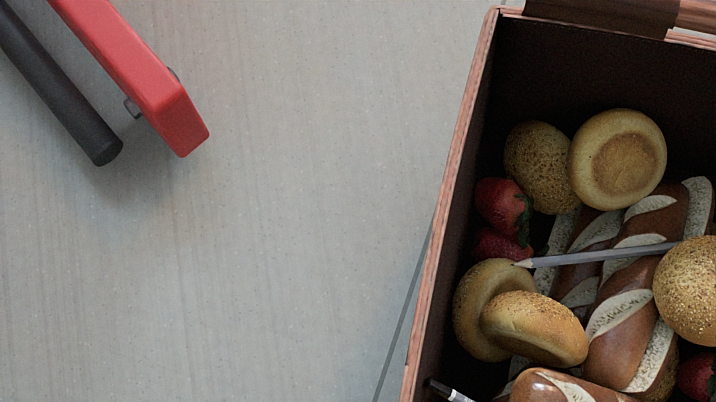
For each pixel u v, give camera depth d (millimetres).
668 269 808
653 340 825
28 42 950
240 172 955
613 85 830
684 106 840
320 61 979
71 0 903
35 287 932
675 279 801
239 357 916
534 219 934
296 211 946
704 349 906
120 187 952
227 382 911
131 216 946
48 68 943
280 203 948
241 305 926
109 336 921
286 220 944
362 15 989
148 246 939
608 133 839
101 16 899
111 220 945
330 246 938
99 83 976
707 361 843
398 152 958
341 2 992
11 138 964
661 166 861
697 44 759
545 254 902
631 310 820
